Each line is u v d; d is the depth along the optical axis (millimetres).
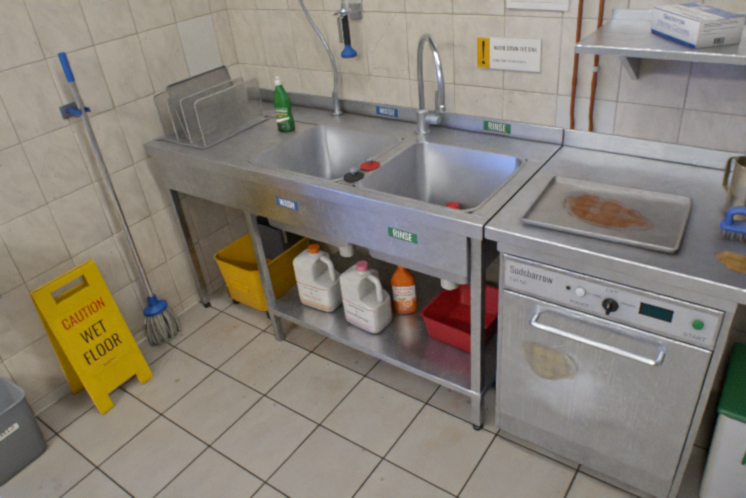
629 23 1648
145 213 2571
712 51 1335
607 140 1902
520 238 1531
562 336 1554
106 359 2317
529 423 1879
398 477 1958
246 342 2643
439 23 2070
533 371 1753
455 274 1813
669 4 1620
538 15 1851
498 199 1707
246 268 2913
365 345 2252
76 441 2223
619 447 1698
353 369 2428
